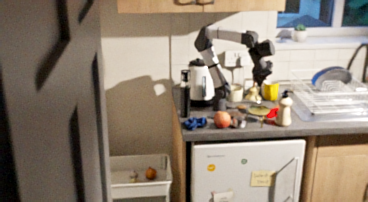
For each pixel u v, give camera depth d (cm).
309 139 229.0
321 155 225.8
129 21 247.5
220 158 216.0
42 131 51.9
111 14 244.9
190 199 231.6
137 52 254.6
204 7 217.9
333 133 217.0
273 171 222.1
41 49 58.0
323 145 223.7
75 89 75.0
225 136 210.9
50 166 55.5
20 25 44.0
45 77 55.3
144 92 264.2
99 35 111.8
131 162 245.2
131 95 264.0
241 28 255.3
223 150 214.5
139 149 278.0
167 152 281.0
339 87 250.3
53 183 63.0
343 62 270.6
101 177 119.3
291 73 269.4
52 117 57.3
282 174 223.6
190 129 210.9
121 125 270.5
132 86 261.9
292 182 226.1
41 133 51.3
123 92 262.7
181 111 224.1
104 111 119.1
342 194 236.5
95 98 110.8
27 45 46.4
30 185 46.2
